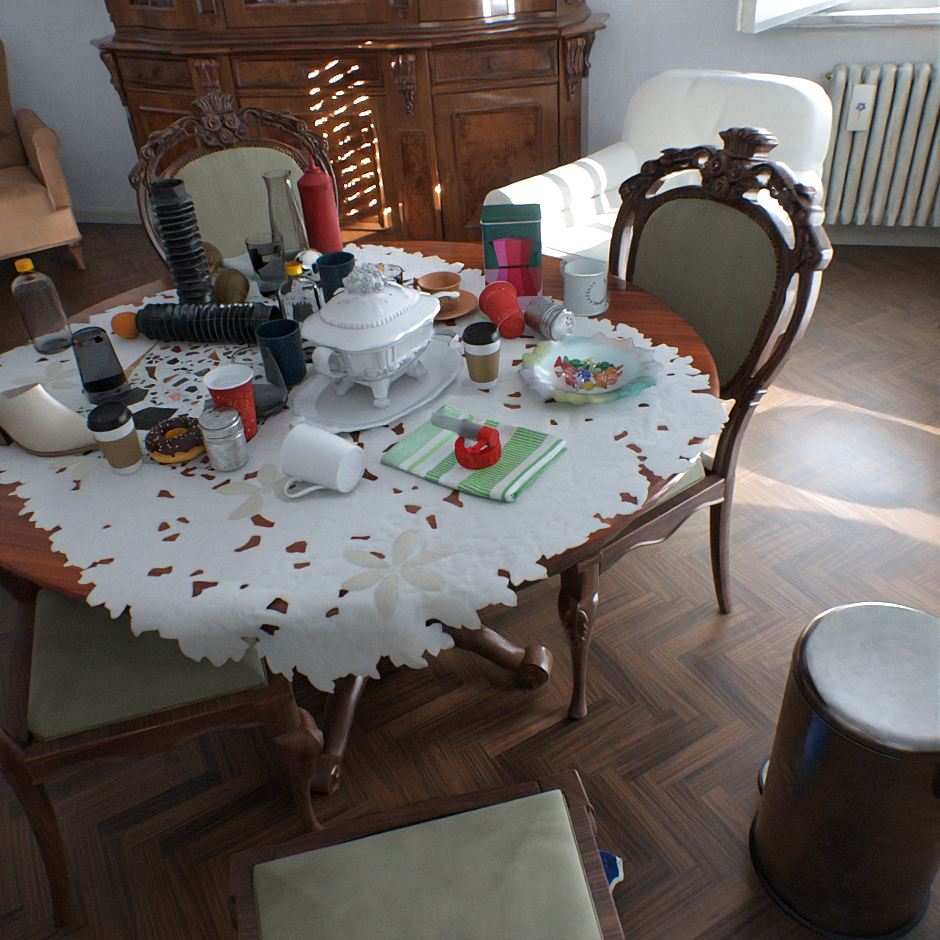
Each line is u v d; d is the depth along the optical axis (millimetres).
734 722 1833
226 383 1410
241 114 2327
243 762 1834
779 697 1878
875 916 1411
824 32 3469
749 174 1656
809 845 1385
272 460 1363
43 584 1170
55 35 4322
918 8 3345
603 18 3517
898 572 2167
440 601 1092
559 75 3483
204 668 1403
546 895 1048
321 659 1100
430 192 3708
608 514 1196
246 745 1869
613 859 1582
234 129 2310
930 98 3377
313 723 1478
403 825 1199
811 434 2690
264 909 1080
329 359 1414
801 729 1304
